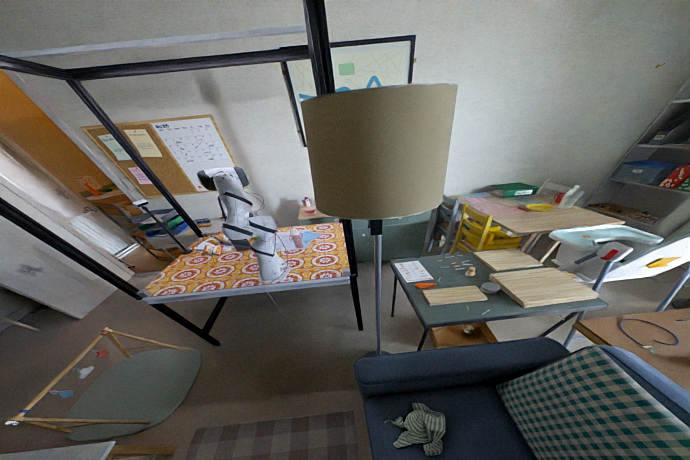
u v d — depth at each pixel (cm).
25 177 256.7
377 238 61.0
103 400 143.7
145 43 84.7
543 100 170.5
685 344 73.2
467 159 200.7
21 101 260.0
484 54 146.9
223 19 125.1
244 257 146.1
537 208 179.0
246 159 183.3
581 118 183.0
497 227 190.5
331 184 40.6
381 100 29.4
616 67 158.9
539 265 117.6
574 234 138.8
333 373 147.7
